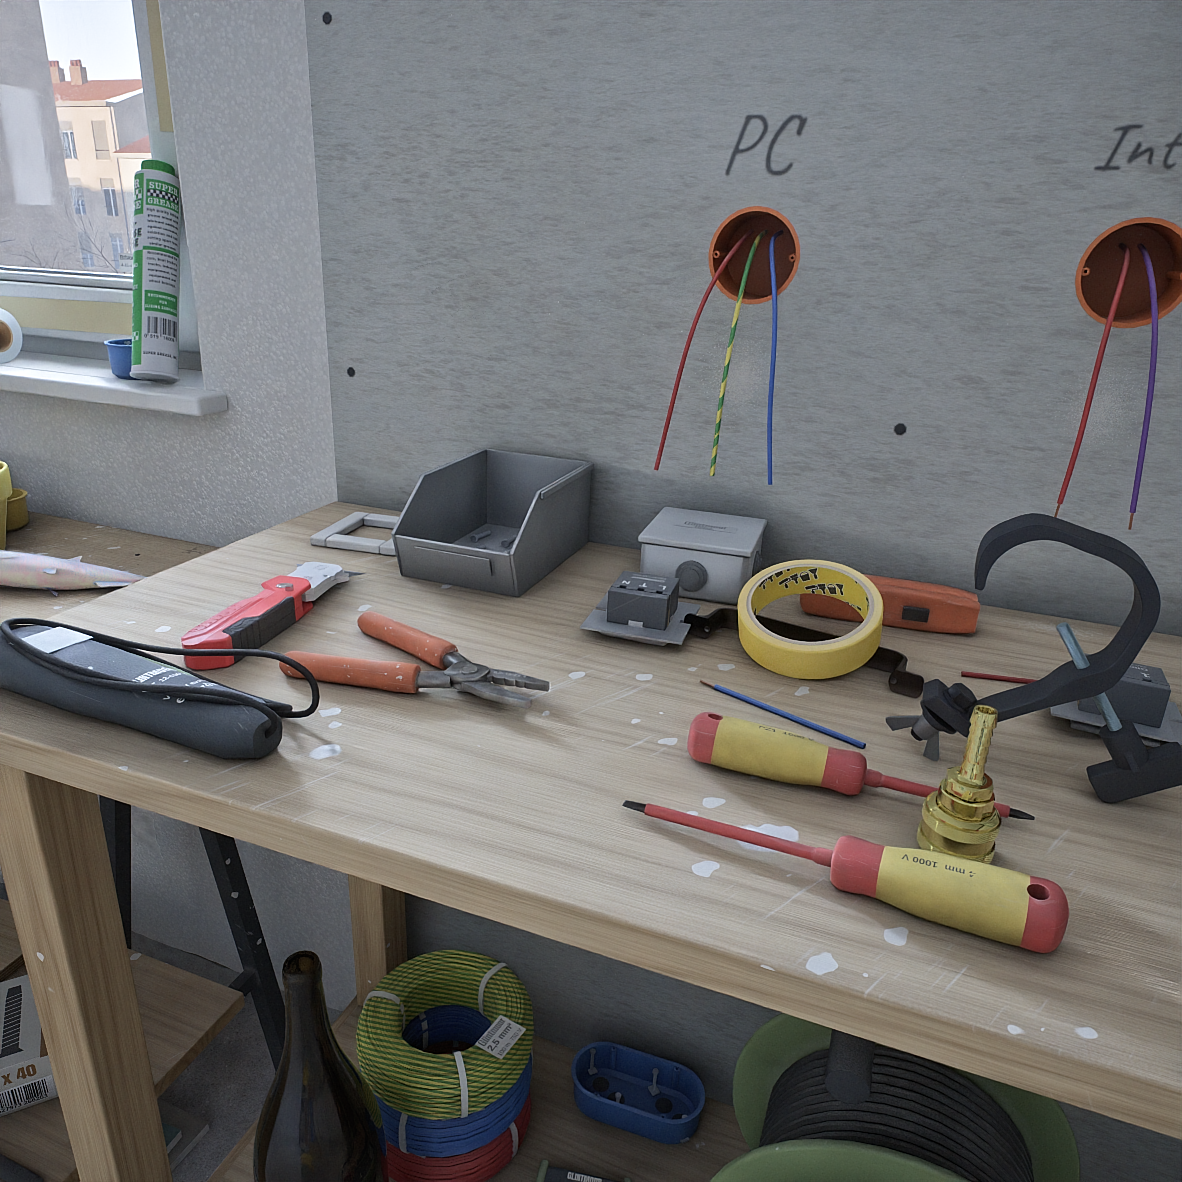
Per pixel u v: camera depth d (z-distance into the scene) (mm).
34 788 545
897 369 677
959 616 642
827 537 740
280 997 1216
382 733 493
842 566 615
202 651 522
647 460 774
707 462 756
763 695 552
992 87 597
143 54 985
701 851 409
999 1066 323
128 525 1123
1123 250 617
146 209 983
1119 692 514
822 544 743
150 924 1402
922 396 677
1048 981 344
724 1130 931
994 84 596
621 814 433
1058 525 421
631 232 714
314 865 1213
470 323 791
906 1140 623
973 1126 643
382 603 663
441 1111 798
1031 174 606
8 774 542
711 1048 976
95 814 592
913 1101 652
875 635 571
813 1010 345
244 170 895
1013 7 579
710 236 694
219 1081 1249
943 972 346
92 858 596
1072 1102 317
